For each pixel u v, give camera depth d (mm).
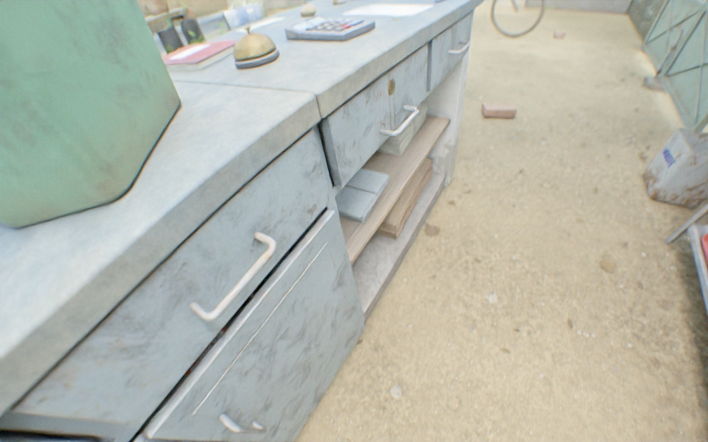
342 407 830
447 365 883
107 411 224
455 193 1405
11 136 165
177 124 334
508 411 763
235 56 443
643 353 803
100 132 211
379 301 1070
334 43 493
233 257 316
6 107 151
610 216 1197
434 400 815
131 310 222
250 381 421
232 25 3630
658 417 683
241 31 724
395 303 1057
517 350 880
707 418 656
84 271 183
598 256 1069
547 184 1376
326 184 438
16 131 164
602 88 2083
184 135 308
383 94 493
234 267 322
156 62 314
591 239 1128
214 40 703
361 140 483
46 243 210
